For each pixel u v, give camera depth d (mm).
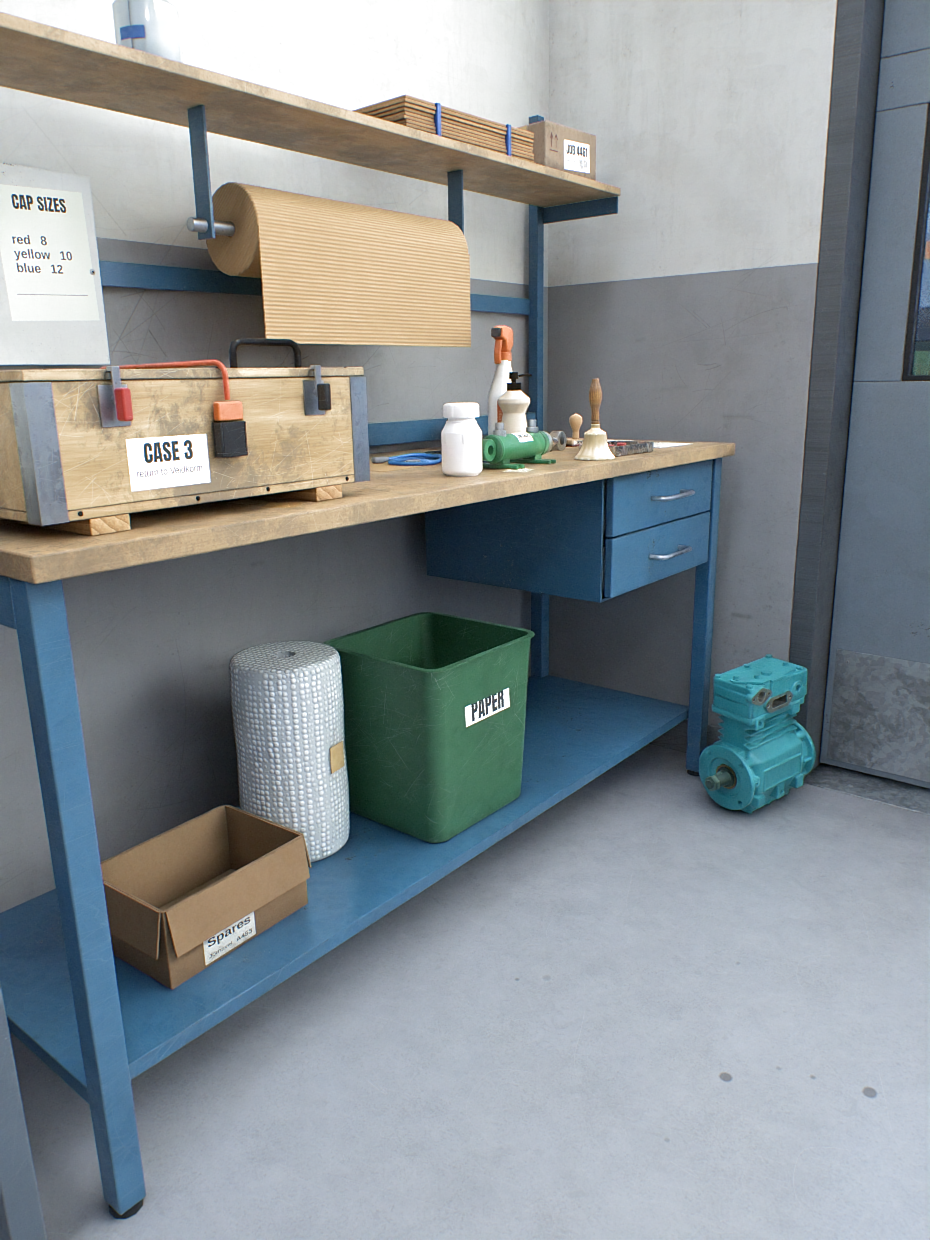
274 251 1534
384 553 2198
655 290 2354
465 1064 1425
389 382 2125
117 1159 1142
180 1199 1196
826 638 2370
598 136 2363
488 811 1842
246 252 1534
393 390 2139
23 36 1149
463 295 1923
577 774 2036
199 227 1492
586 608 2698
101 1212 1178
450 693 1666
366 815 1844
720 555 2394
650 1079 1387
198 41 1624
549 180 2068
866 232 2129
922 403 2130
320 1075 1408
